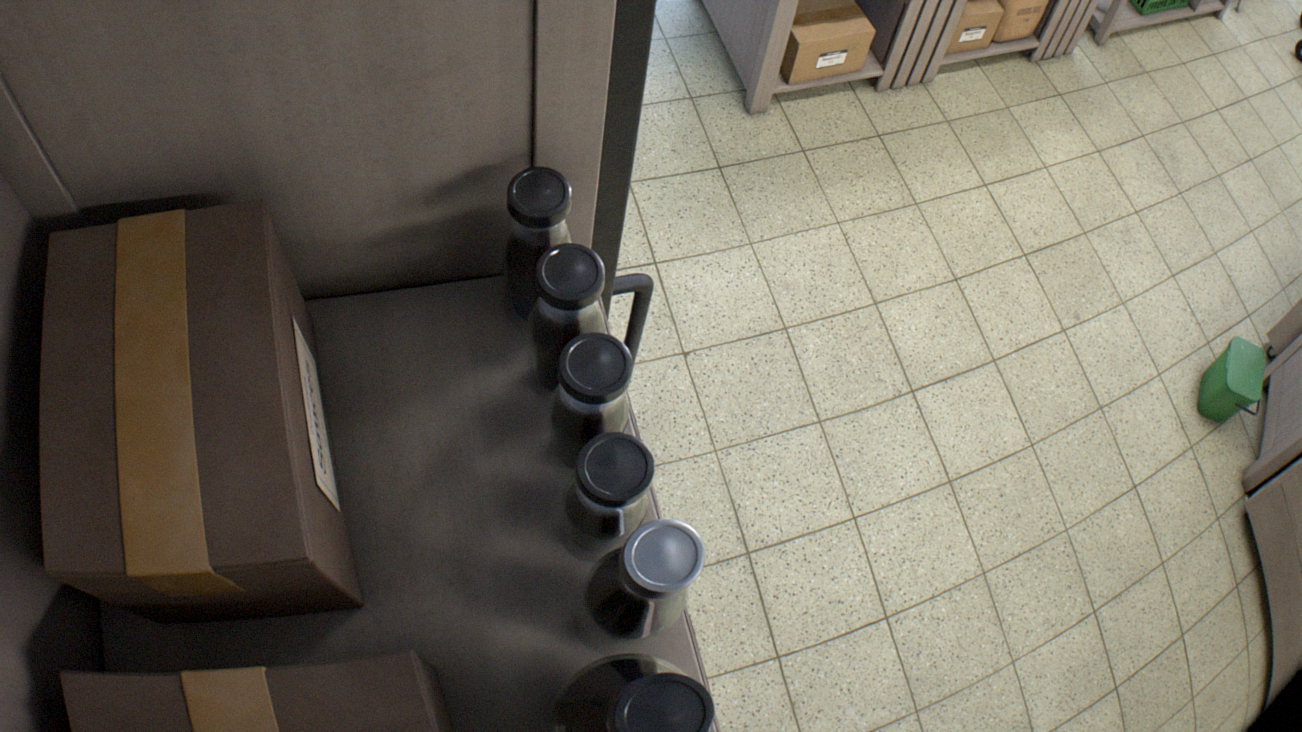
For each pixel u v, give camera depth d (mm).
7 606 310
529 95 508
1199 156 2582
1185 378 1922
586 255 479
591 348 436
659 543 295
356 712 297
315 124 491
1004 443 1887
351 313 604
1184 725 986
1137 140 2662
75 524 329
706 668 1529
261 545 335
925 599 1593
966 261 2339
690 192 2566
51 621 349
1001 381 2029
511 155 544
